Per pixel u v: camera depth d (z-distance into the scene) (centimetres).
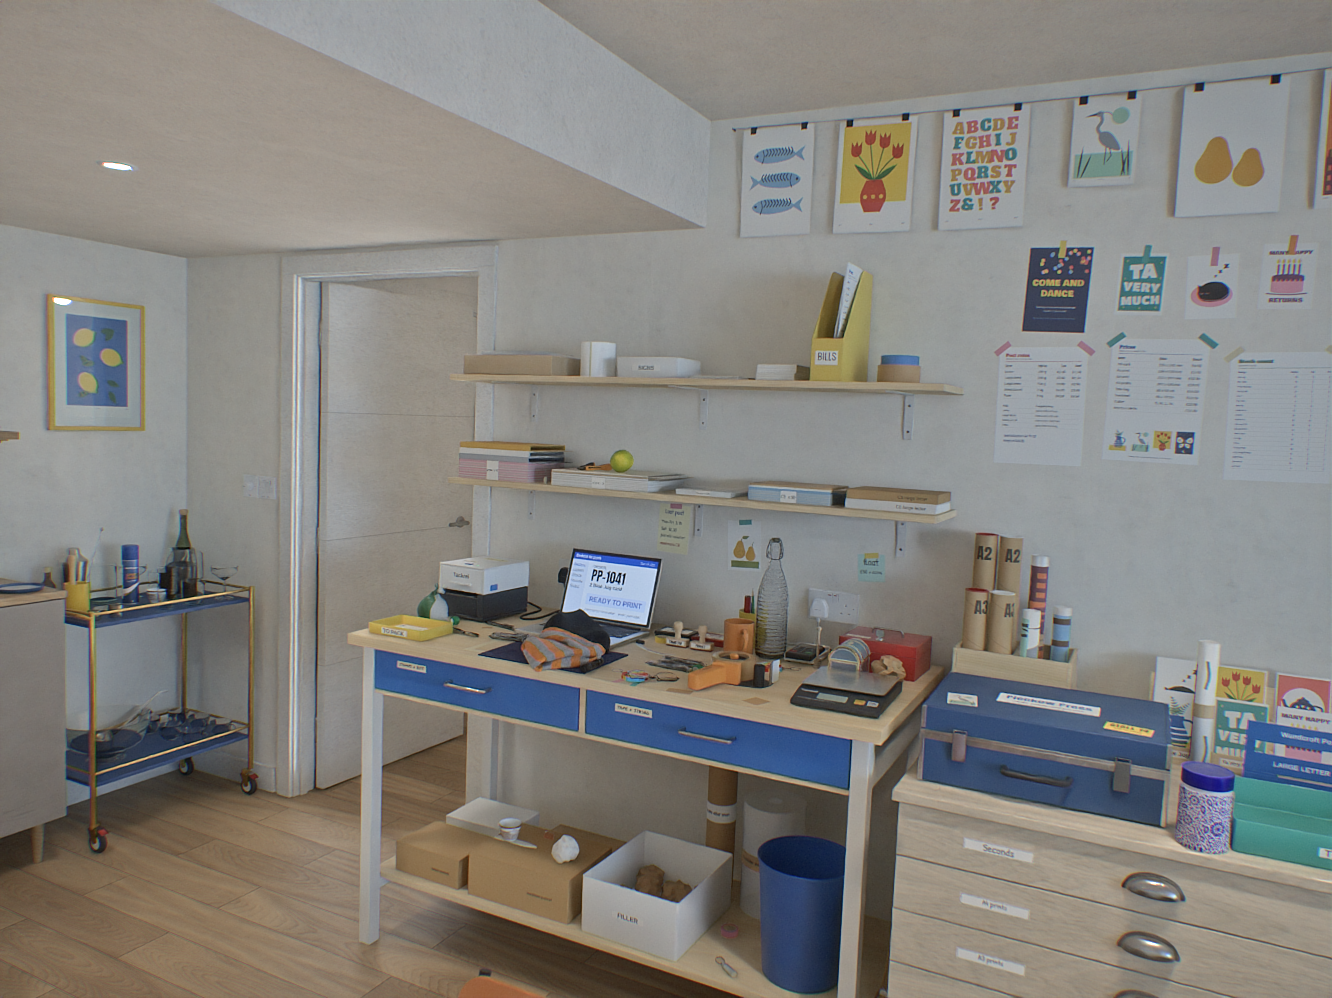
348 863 327.2
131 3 140.4
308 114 190.7
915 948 198.2
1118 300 238.5
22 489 342.3
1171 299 233.3
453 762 424.9
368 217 292.3
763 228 278.2
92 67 168.5
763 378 260.1
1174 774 213.2
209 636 398.0
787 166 273.6
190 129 204.7
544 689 245.4
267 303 372.5
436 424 428.4
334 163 228.6
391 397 403.8
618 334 303.0
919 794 195.5
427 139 205.0
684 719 227.6
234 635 391.1
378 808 277.2
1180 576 235.6
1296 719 214.2
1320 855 168.4
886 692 218.7
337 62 161.1
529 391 319.4
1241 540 229.3
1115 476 240.9
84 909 291.1
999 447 253.0
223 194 268.0
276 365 372.1
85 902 295.2
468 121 191.0
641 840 278.2
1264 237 224.0
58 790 316.9
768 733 218.1
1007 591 239.3
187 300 393.1
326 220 299.8
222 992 253.1
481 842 282.5
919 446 262.5
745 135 278.5
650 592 284.9
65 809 319.4
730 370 286.5
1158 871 176.9
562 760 321.4
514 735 329.8
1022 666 231.4
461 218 288.0
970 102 251.8
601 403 307.2
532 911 259.8
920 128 257.9
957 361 256.7
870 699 216.2
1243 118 223.3
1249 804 195.2
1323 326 219.8
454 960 272.1
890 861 272.4
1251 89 222.3
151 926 283.3
